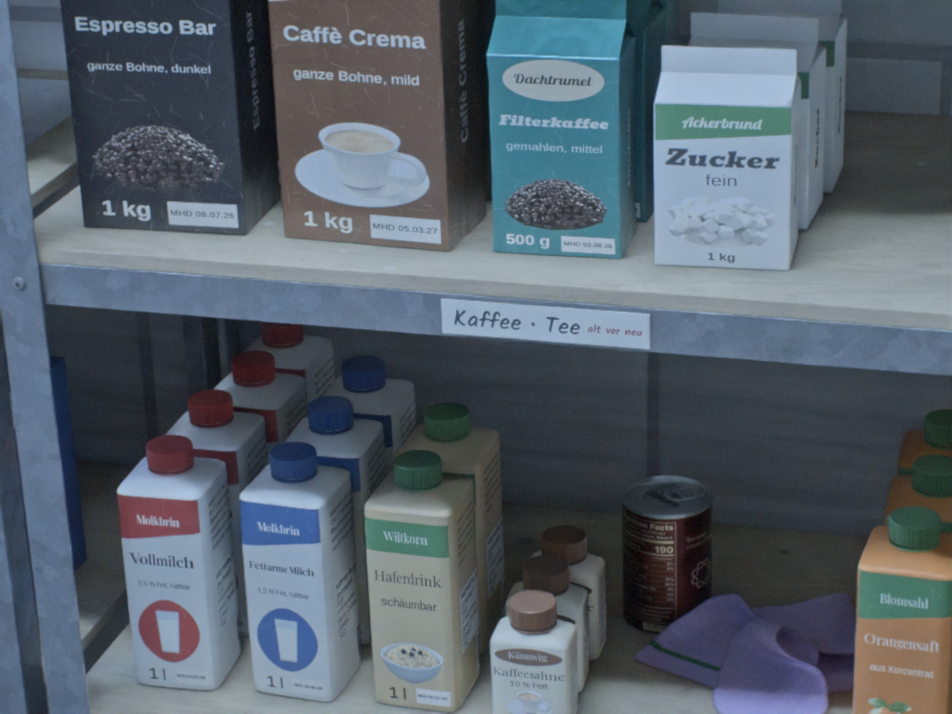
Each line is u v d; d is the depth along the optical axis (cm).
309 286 169.8
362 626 198.2
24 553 189.0
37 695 193.4
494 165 167.9
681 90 163.0
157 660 192.9
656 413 216.3
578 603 188.5
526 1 165.6
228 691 193.1
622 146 165.9
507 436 221.3
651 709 188.4
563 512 220.6
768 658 193.8
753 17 170.9
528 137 166.5
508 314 166.1
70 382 232.7
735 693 189.6
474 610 190.5
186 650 191.8
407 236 171.5
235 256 171.7
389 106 167.8
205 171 174.2
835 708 187.6
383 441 197.9
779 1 178.4
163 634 191.7
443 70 165.9
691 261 166.4
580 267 167.3
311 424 194.4
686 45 201.9
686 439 216.3
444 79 166.3
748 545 213.3
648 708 188.5
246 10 172.4
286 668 190.7
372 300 168.8
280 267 169.8
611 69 163.0
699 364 213.0
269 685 191.9
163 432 231.7
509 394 219.5
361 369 201.3
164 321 226.8
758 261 165.3
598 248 168.5
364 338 221.5
